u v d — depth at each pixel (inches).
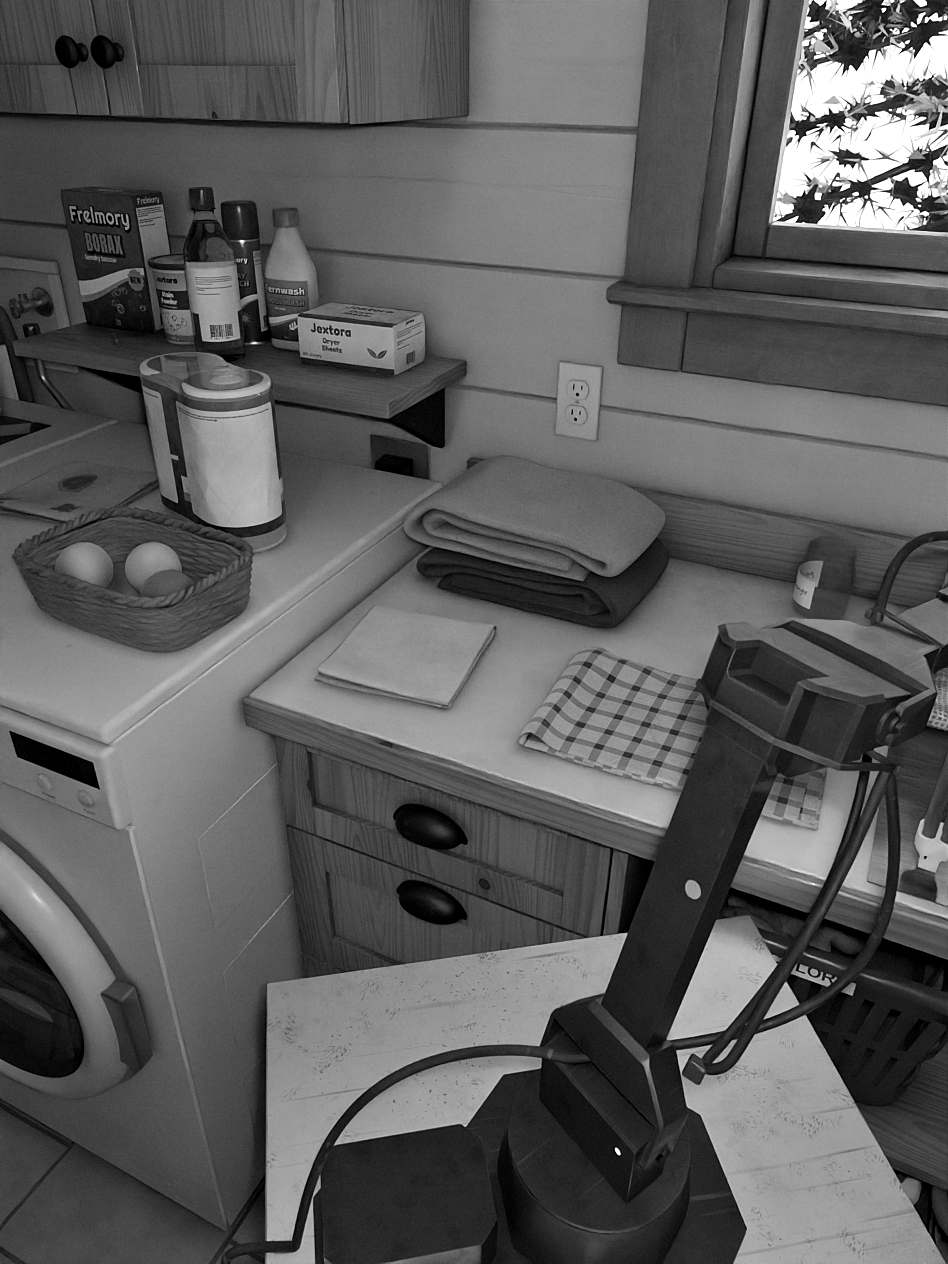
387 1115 28.77
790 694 20.08
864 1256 25.43
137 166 62.43
